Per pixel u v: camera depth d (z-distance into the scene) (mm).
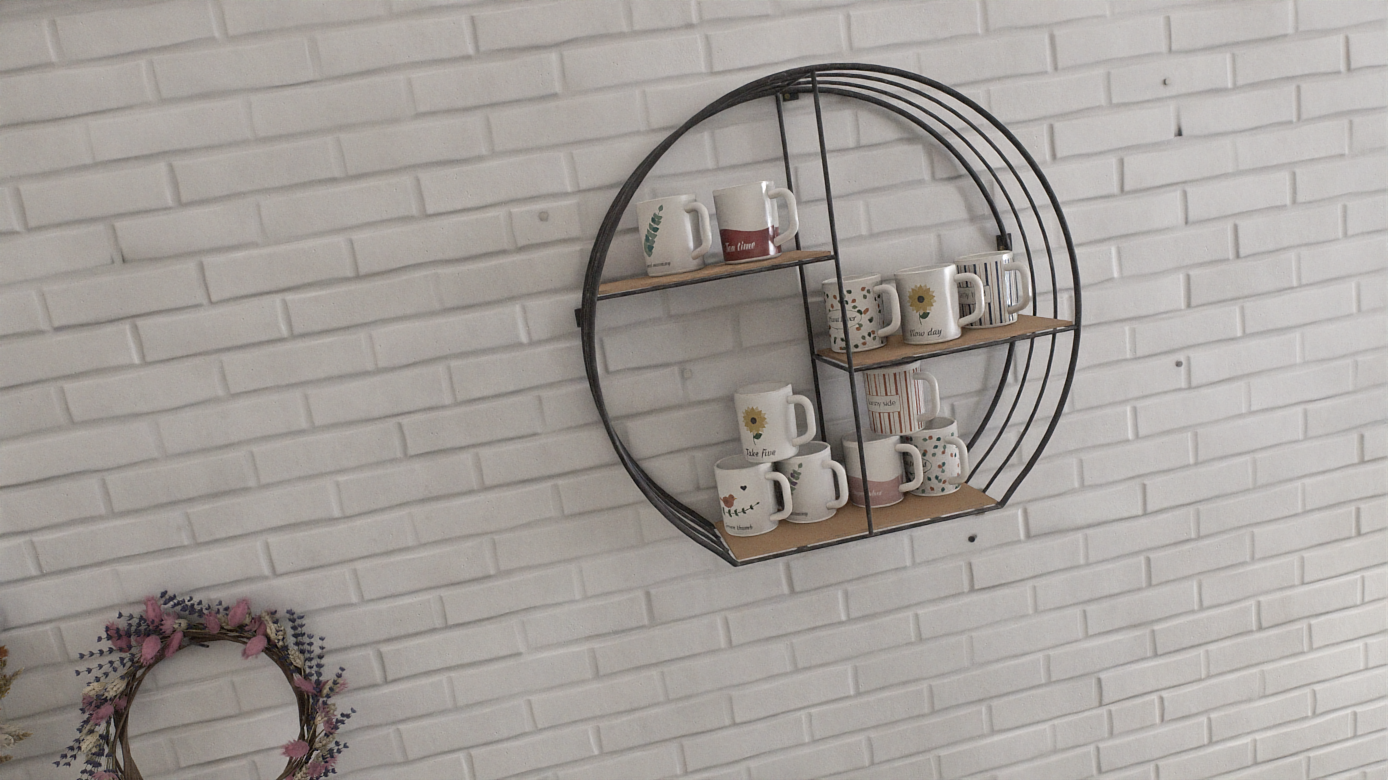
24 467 1147
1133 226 1331
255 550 1211
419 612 1261
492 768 1316
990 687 1424
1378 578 1509
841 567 1348
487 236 1191
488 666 1292
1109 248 1331
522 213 1193
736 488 1191
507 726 1309
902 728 1412
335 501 1219
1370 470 1470
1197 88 1311
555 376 1236
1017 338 1147
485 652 1285
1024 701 1440
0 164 1087
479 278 1198
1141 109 1305
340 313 1178
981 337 1155
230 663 1232
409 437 1218
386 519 1231
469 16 1145
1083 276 1331
